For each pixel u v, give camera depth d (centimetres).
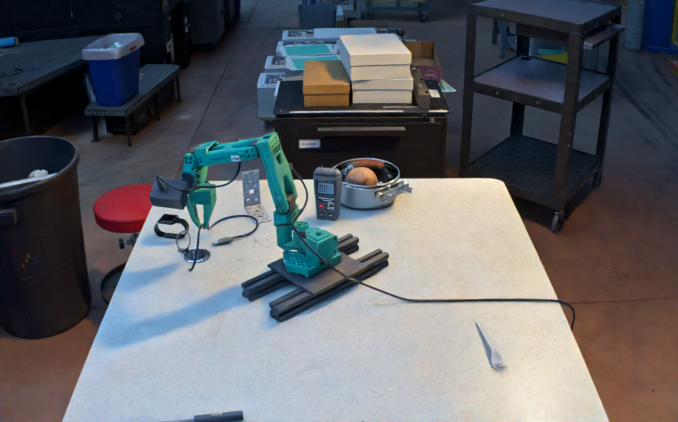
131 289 138.6
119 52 417.0
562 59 522.3
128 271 144.4
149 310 132.4
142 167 419.1
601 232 345.5
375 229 159.0
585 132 464.7
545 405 108.3
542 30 309.5
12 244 247.2
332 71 291.9
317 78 283.7
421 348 122.3
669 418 227.5
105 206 266.4
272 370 117.6
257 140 133.9
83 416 106.4
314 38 569.8
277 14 778.8
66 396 243.4
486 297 135.4
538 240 339.6
